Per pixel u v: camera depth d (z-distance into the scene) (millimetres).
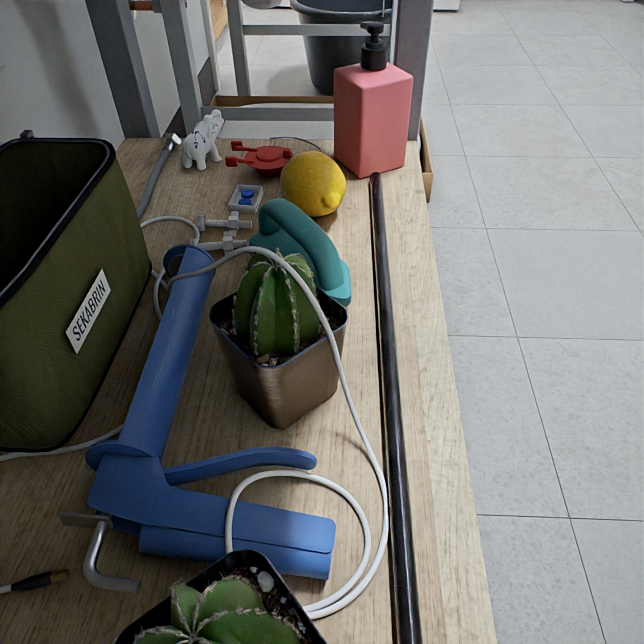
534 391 788
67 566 376
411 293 576
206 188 734
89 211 451
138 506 364
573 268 989
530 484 682
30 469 430
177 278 493
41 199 560
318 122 1301
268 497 411
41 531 394
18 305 362
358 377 494
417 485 416
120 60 766
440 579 366
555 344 854
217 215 687
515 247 1036
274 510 370
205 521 360
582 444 723
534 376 808
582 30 1963
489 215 1116
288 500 409
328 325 399
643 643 554
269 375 392
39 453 436
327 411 467
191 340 485
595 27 1987
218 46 1875
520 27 1997
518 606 581
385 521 391
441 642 339
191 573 371
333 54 1423
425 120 1442
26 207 556
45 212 571
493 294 940
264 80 1656
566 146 1327
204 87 1479
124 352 519
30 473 428
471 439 731
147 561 377
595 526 643
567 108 1485
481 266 996
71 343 421
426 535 388
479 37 1921
